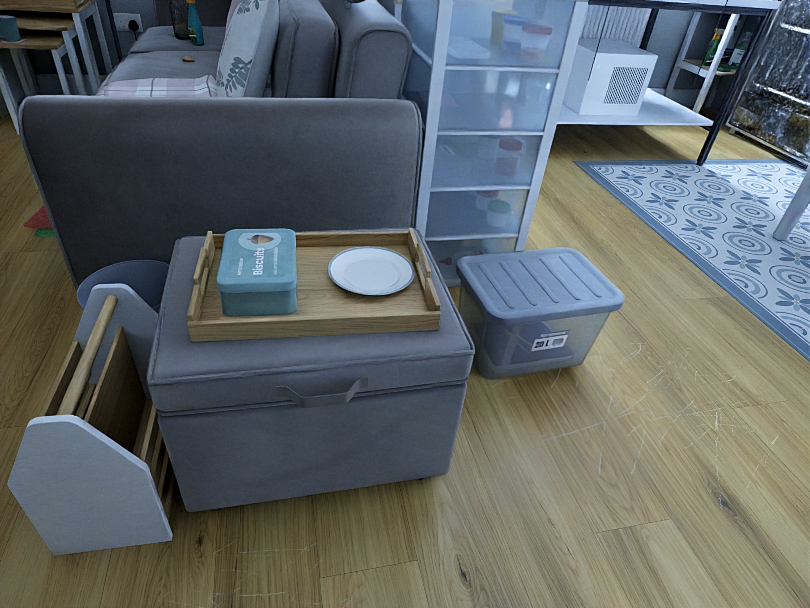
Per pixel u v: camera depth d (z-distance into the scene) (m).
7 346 1.400
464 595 0.983
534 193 1.618
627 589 1.016
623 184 2.622
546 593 0.997
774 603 1.017
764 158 3.115
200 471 0.939
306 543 1.038
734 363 1.584
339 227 1.439
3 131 2.539
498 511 1.127
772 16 3.424
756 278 1.992
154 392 0.806
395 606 0.957
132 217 1.299
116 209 1.278
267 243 0.969
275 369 0.831
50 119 1.149
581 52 2.676
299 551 1.024
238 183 1.306
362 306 0.954
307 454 0.974
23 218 1.920
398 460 1.049
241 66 1.405
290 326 0.868
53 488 0.865
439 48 1.295
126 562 0.982
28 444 0.795
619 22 3.323
